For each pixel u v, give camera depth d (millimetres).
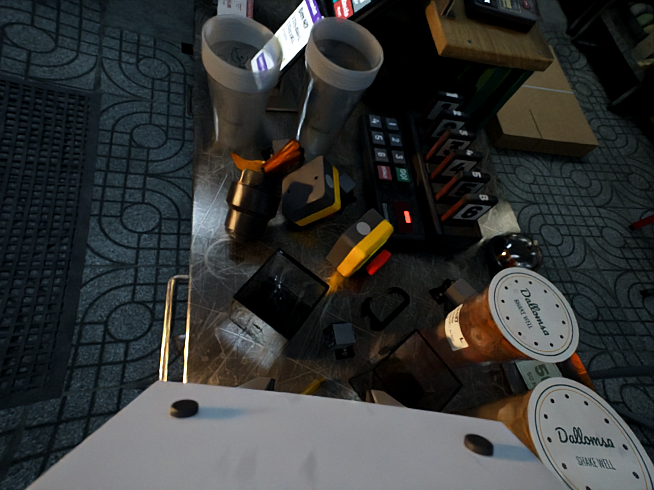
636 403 1723
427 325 533
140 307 1309
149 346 1263
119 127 1606
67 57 1687
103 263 1341
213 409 91
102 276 1321
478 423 102
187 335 437
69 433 1119
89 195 1434
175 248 1437
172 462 70
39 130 1493
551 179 2294
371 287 535
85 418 1140
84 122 1561
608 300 1964
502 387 523
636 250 2194
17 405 1120
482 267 611
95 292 1292
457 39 597
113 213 1432
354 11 644
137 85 1730
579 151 2416
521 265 586
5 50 1617
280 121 629
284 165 526
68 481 66
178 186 1559
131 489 64
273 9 753
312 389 440
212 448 76
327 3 690
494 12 626
